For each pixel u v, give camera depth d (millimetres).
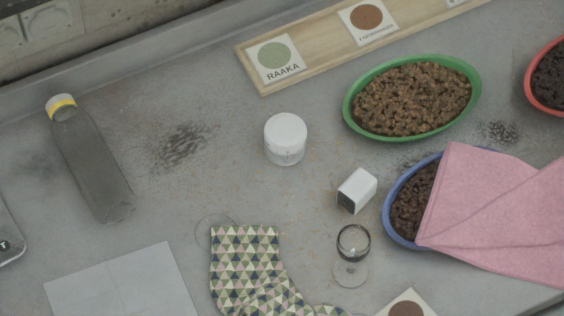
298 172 2203
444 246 2099
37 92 2215
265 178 2198
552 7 2346
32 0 1726
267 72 2273
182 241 2149
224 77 2281
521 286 2119
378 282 2120
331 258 2138
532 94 2242
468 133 2237
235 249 2133
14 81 2213
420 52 2304
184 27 2247
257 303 2057
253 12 2299
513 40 2316
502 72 2288
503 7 2345
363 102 2226
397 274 2126
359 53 2292
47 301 2103
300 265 2132
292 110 2254
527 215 2160
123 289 2108
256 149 2221
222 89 2270
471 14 2338
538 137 2234
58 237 2151
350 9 2329
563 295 2124
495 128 2239
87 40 2209
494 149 2224
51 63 2217
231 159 2213
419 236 2116
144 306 2099
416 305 2097
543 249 2145
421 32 2322
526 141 2231
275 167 2207
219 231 2146
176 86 2272
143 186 2191
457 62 2262
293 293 2099
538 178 2180
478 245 2109
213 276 2113
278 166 2208
